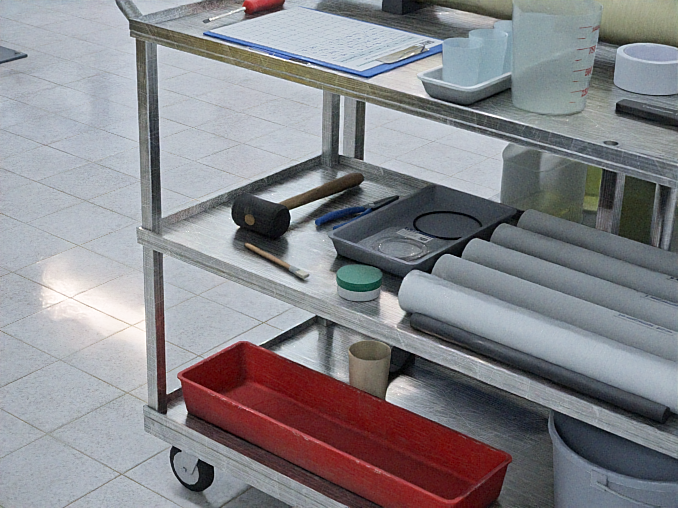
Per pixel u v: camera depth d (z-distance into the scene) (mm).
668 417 1773
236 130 4219
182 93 4537
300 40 2056
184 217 2318
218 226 2295
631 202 2749
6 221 3532
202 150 4050
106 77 4672
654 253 2097
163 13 2142
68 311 3081
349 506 2123
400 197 2435
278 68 1926
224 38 2060
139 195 3718
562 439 2003
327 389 2376
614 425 1748
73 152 4004
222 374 2454
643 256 2100
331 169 2552
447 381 2522
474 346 1907
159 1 5633
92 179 3815
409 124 4317
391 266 2129
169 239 2197
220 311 3103
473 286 2010
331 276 2130
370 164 2534
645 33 1967
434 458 2257
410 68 1956
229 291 3197
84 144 4068
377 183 2494
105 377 2817
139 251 3386
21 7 5484
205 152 4035
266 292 2087
